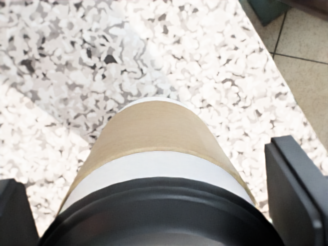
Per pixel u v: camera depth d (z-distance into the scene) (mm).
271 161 110
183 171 107
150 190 97
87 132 196
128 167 111
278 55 1114
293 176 97
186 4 177
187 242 91
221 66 188
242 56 186
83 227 96
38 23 177
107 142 137
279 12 1070
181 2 177
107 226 92
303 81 1143
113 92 190
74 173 203
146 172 106
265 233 101
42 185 205
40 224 213
